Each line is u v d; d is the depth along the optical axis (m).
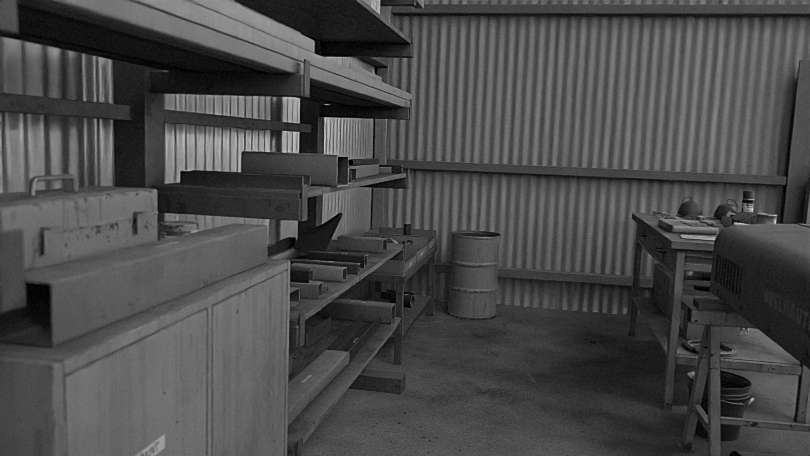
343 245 3.236
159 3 1.208
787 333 2.033
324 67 2.128
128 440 1.163
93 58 2.043
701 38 5.120
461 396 3.538
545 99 5.367
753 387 3.844
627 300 5.435
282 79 1.887
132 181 1.979
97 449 1.080
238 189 1.950
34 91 1.825
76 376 1.019
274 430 1.840
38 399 0.977
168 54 1.547
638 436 3.123
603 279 5.340
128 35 1.302
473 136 5.508
